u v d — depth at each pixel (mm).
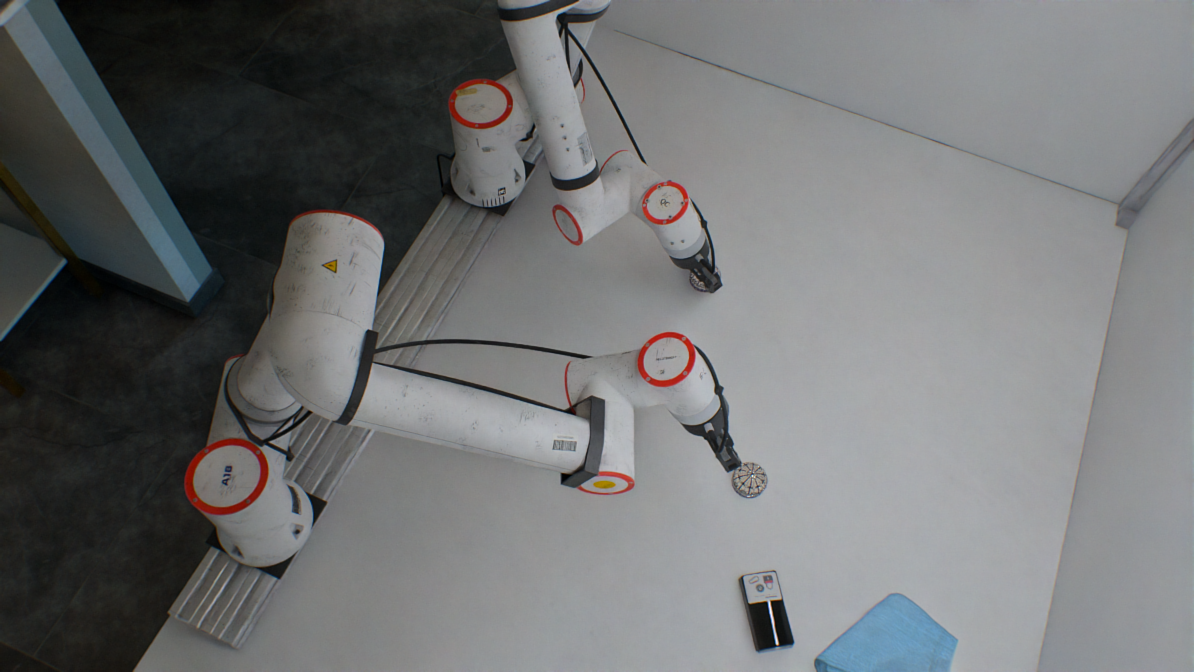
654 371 1230
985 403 1736
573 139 1484
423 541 1579
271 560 1489
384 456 1649
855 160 2005
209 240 2863
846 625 1534
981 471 1671
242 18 3317
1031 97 1849
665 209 1554
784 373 1753
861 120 2060
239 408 1376
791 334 1794
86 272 2652
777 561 1581
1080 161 1923
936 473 1666
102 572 2372
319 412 1072
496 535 1588
